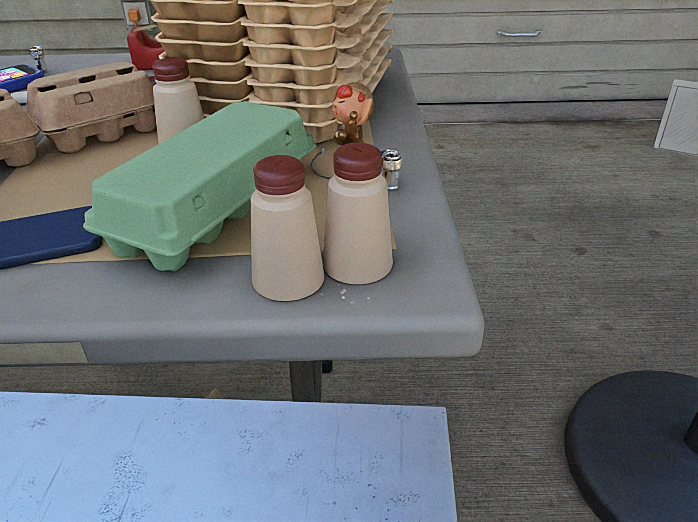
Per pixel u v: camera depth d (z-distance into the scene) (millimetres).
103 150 731
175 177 513
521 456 1234
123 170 525
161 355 479
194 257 541
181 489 377
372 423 417
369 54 777
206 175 515
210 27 664
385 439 406
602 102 2848
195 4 661
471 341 476
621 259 1799
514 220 1989
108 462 394
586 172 2263
